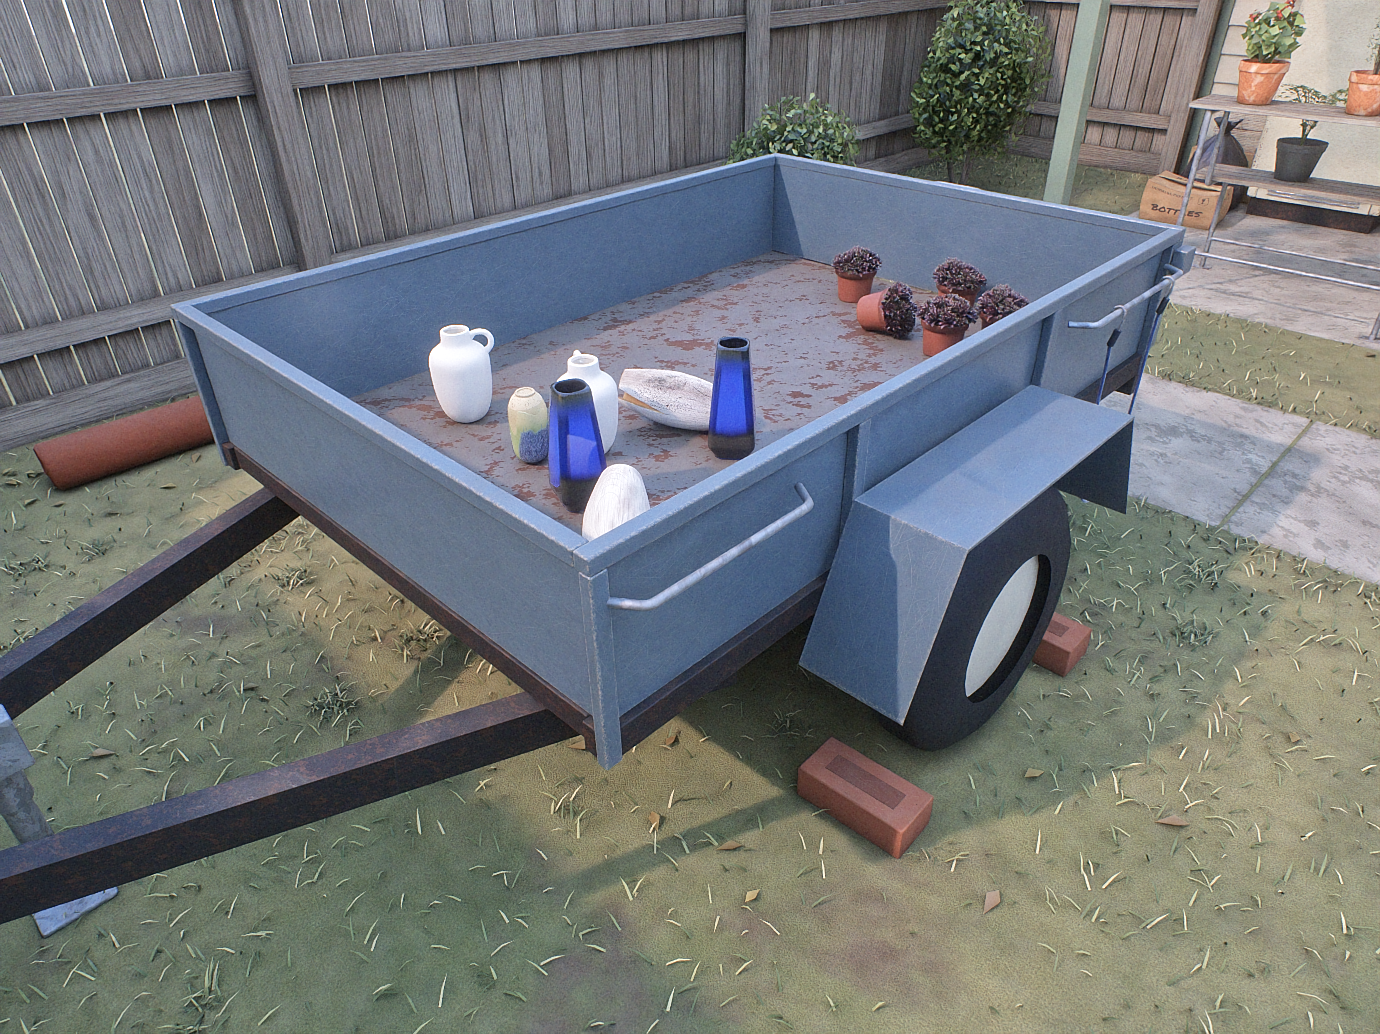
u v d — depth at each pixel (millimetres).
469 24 3629
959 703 1713
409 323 2199
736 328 2494
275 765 1869
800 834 1696
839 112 5457
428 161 3720
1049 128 6311
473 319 2325
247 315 1921
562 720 1415
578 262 2498
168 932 1559
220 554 1811
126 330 3119
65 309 3009
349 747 1328
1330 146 4715
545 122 4055
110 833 1207
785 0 4804
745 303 2654
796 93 5129
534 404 1810
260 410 1765
